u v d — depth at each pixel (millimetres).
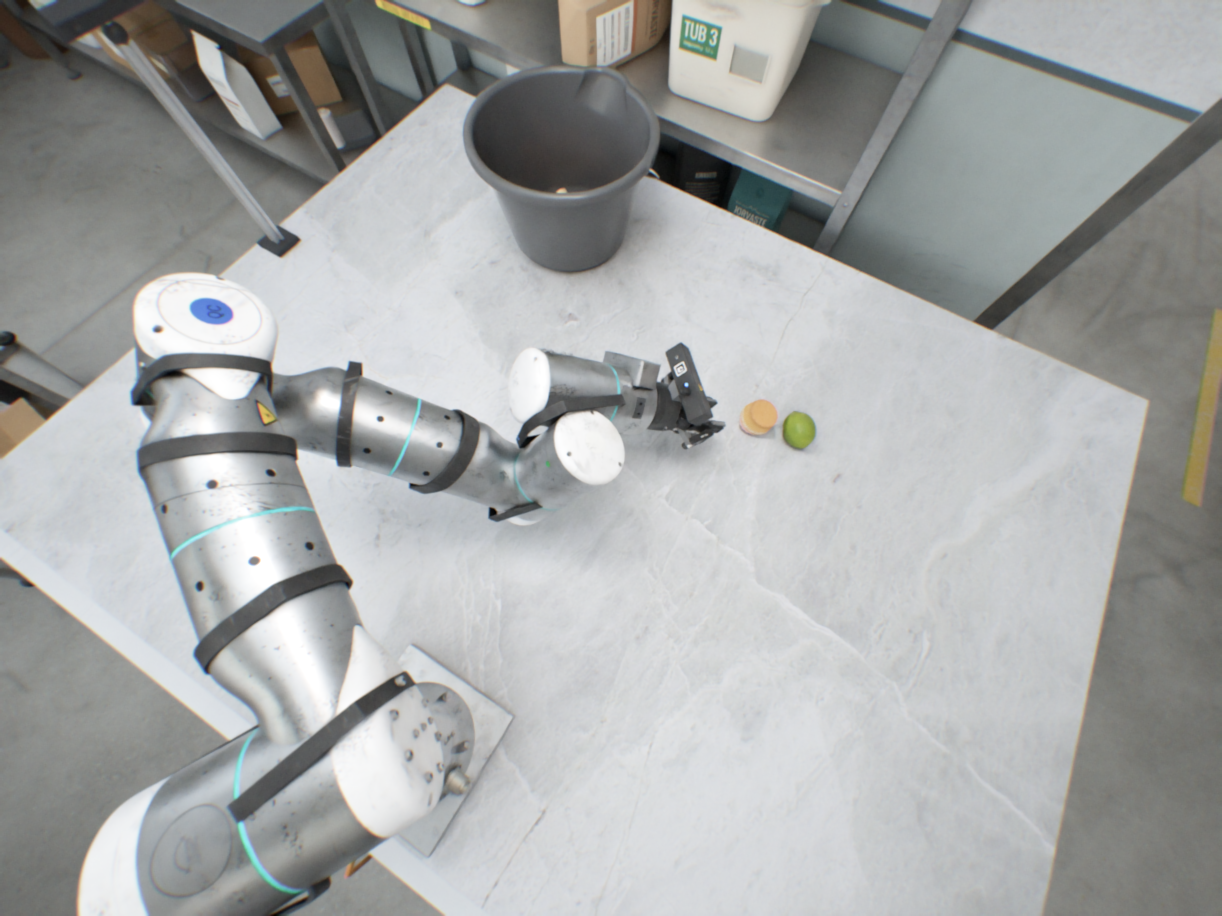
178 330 416
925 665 791
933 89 1182
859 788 725
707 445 923
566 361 632
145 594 796
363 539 839
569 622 799
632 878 677
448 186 1151
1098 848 1399
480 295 1037
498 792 710
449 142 1206
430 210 1122
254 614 366
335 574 417
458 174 1166
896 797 722
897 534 870
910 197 1399
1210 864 1394
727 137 1077
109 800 1373
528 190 821
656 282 1064
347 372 563
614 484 889
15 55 2522
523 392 625
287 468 438
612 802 709
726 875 682
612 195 840
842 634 804
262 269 1045
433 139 1208
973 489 906
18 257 2054
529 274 1062
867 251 1597
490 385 958
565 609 806
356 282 1040
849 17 1157
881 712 763
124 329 1940
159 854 322
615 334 1010
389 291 1034
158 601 793
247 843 326
